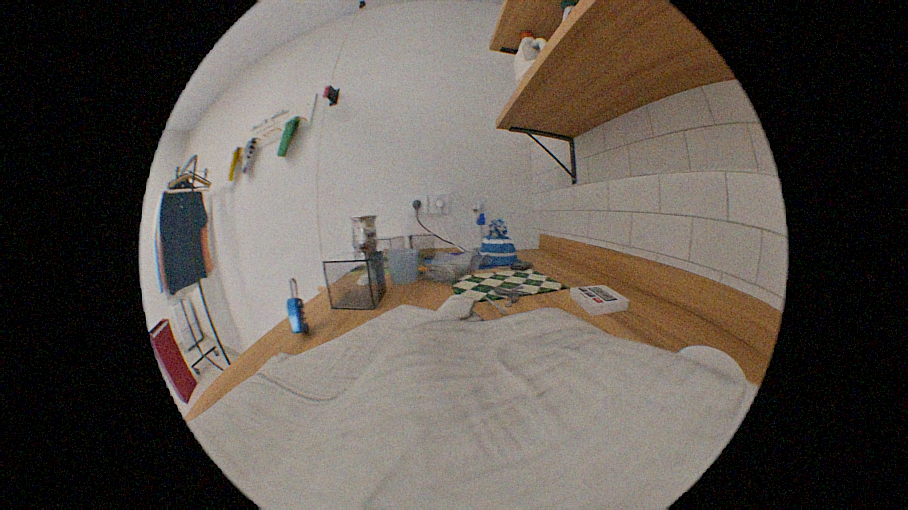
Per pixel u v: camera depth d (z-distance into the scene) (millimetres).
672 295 205
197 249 445
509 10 225
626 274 325
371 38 548
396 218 772
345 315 244
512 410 54
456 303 192
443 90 680
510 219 824
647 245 279
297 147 641
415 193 762
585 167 447
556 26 249
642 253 293
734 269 84
